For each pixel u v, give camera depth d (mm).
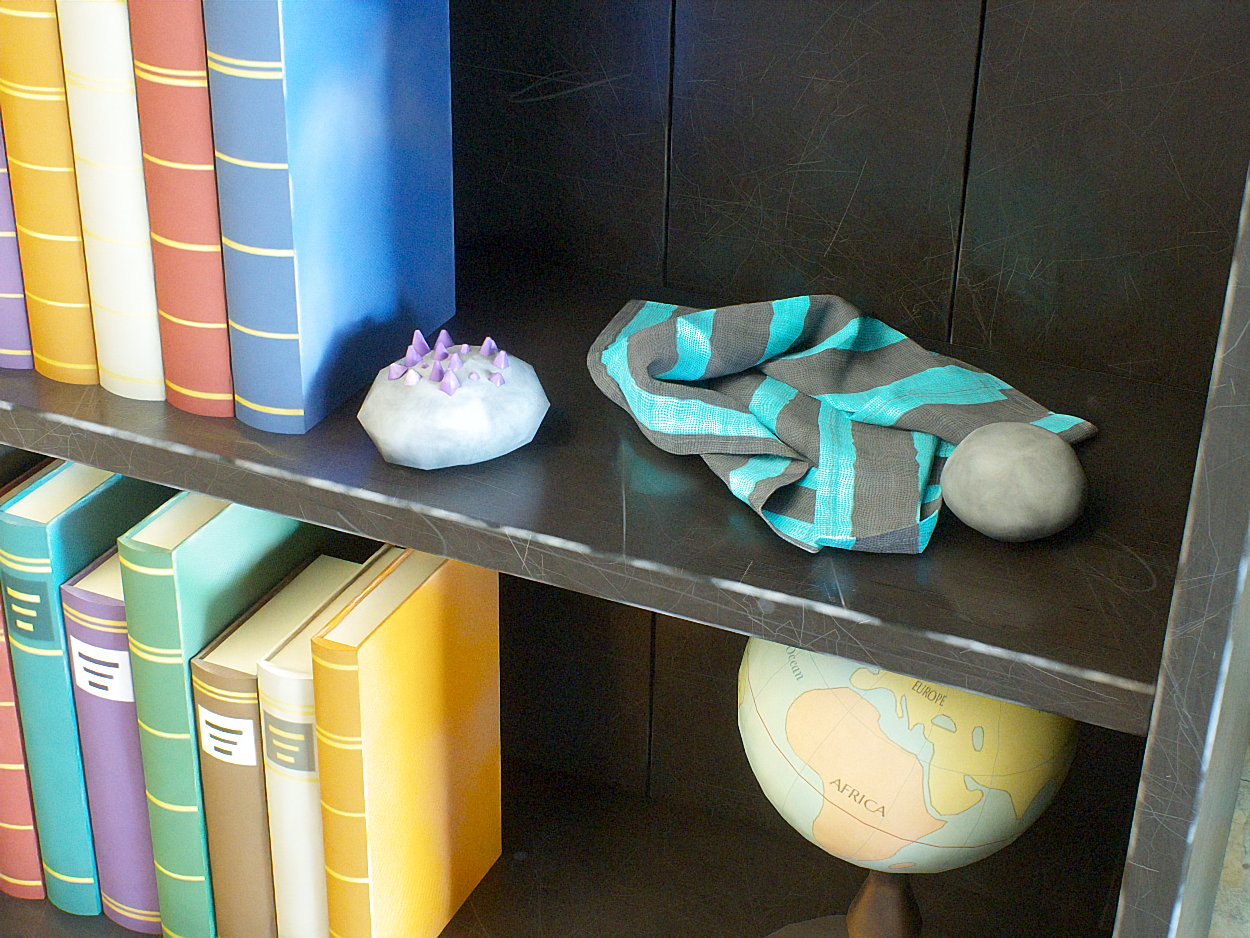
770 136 936
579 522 790
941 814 824
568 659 1125
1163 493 820
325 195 825
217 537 941
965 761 816
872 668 820
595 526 788
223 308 839
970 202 910
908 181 918
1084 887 1048
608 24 946
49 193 846
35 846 1044
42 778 1013
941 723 813
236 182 803
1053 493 761
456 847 1038
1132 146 868
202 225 821
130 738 979
